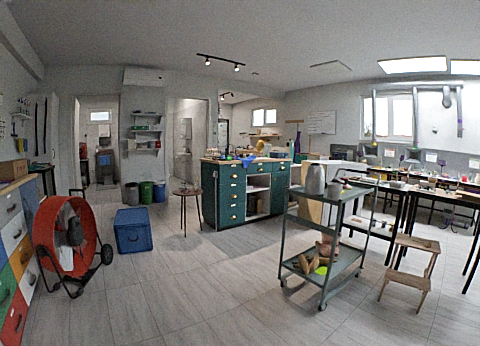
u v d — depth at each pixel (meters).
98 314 1.089
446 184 2.246
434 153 2.740
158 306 1.295
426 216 2.875
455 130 2.338
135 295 1.373
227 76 4.454
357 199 2.317
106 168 5.712
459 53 1.484
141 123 3.712
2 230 0.749
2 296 0.555
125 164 3.653
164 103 3.904
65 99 2.793
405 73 2.850
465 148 2.210
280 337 1.057
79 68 2.821
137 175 3.818
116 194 4.388
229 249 2.230
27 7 0.939
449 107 2.446
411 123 3.102
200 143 5.116
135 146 3.542
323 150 4.907
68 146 2.964
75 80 2.830
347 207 2.808
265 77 4.456
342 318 1.146
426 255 1.699
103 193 4.422
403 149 3.269
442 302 0.975
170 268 1.806
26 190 1.234
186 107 5.749
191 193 2.440
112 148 5.738
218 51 3.067
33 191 1.402
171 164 6.939
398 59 2.366
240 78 4.600
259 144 3.328
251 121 7.171
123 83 3.290
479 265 1.175
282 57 3.230
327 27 2.056
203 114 4.875
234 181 2.645
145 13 1.787
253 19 2.077
